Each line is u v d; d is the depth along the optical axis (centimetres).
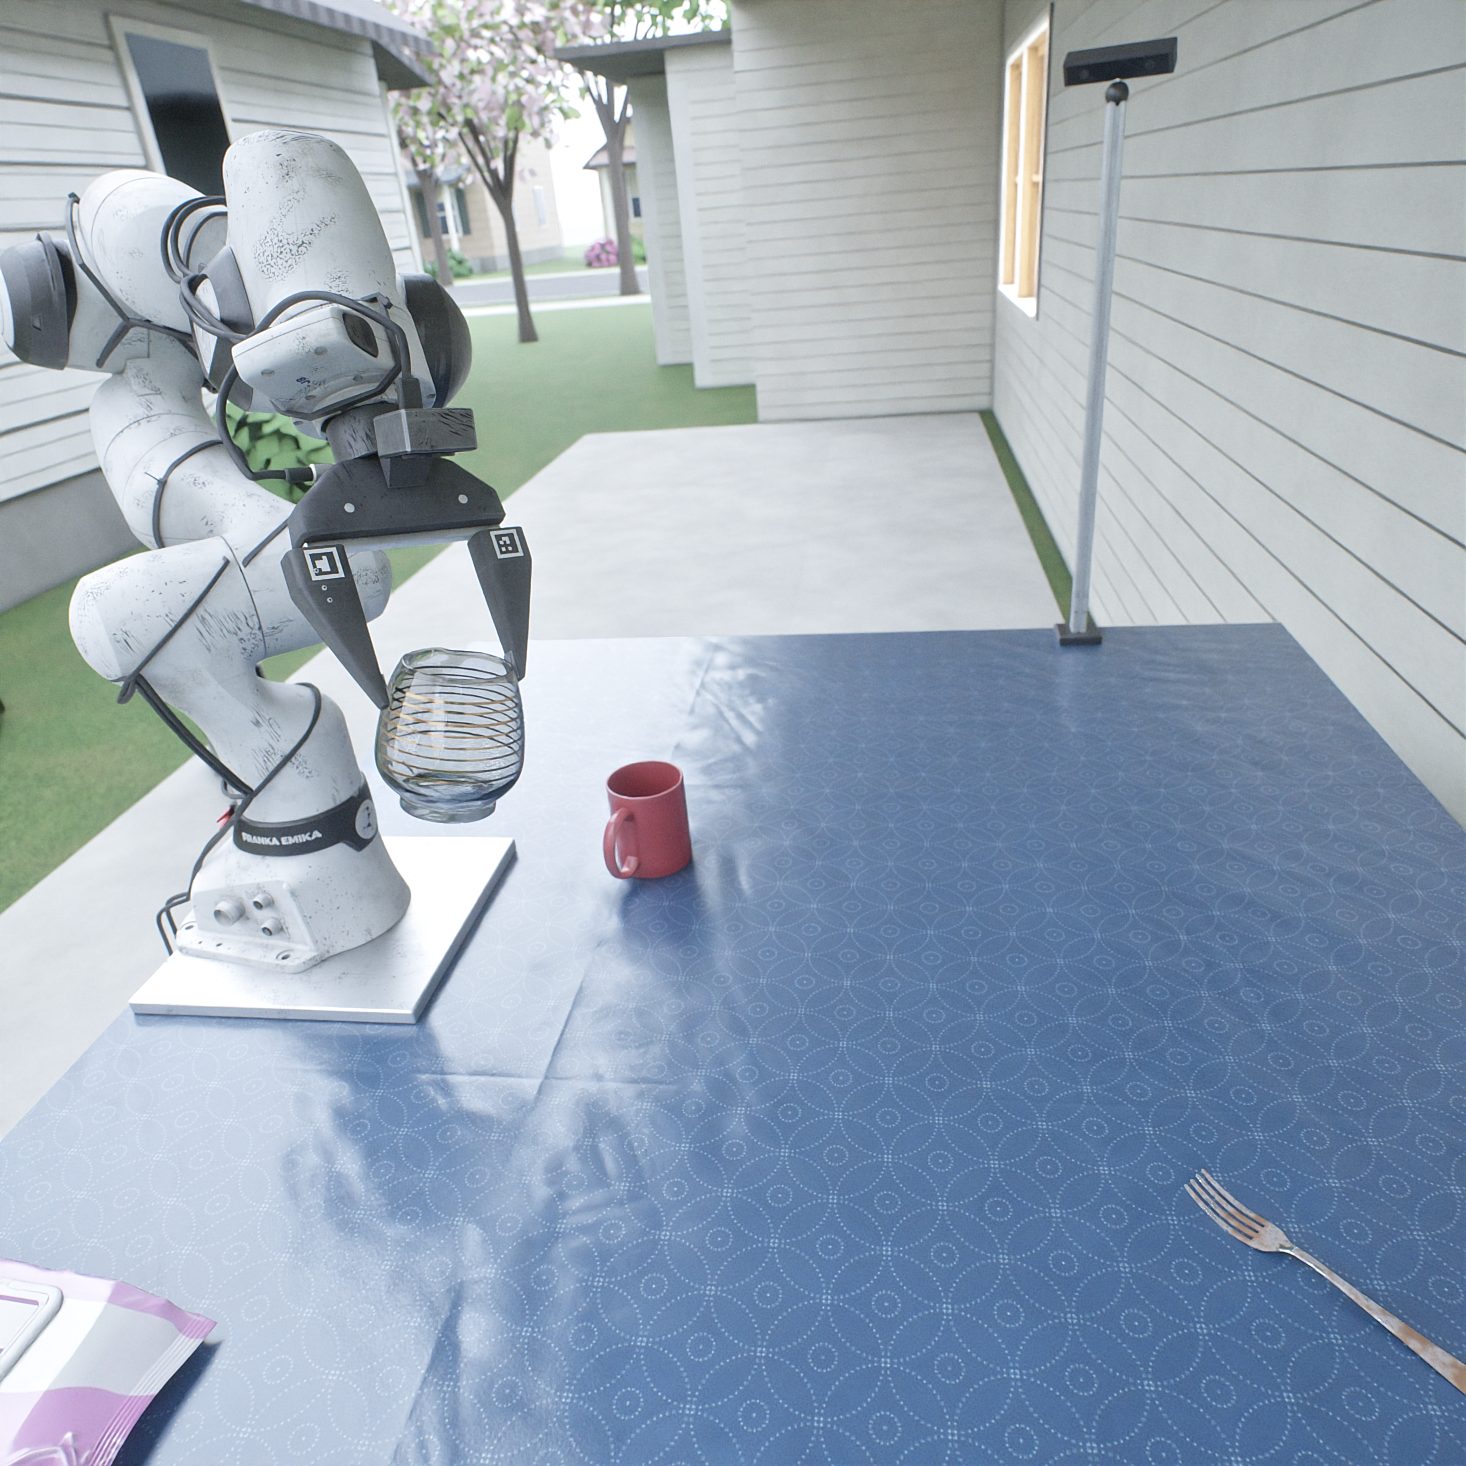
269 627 87.2
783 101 697.6
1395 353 157.2
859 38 676.1
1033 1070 81.0
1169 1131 74.9
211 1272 71.0
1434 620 147.0
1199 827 108.7
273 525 88.8
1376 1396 57.9
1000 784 119.6
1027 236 595.0
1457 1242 65.6
